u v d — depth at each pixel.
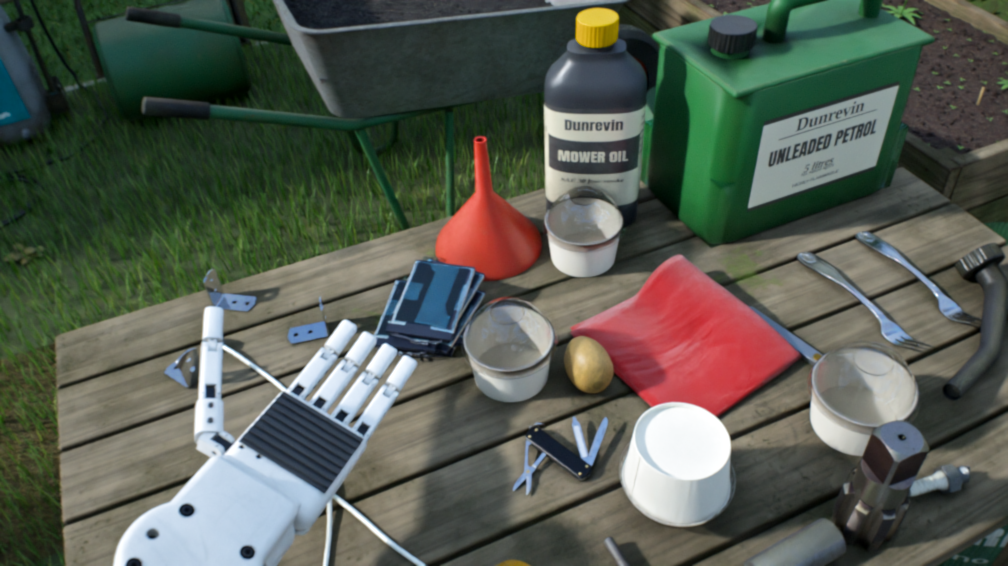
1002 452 0.663
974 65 2.171
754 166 0.816
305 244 2.127
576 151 0.841
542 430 0.690
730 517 0.633
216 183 2.360
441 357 0.774
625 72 0.789
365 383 0.663
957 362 0.739
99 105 2.727
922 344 0.758
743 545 0.615
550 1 2.120
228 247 2.133
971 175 1.787
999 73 2.128
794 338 0.763
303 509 0.559
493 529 0.635
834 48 0.802
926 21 2.376
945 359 0.742
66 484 0.685
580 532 0.630
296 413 0.609
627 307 0.803
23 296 2.027
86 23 2.510
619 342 0.770
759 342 0.743
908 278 0.825
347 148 2.469
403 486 0.669
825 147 0.843
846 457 0.669
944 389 0.695
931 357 0.745
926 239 0.869
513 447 0.692
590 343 0.712
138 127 2.620
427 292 0.791
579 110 0.808
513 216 0.861
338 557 0.624
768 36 0.814
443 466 0.688
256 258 2.093
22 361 1.846
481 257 0.847
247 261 2.026
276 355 0.787
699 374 0.733
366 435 0.631
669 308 0.785
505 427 0.708
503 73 1.858
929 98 2.045
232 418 0.732
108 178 2.381
